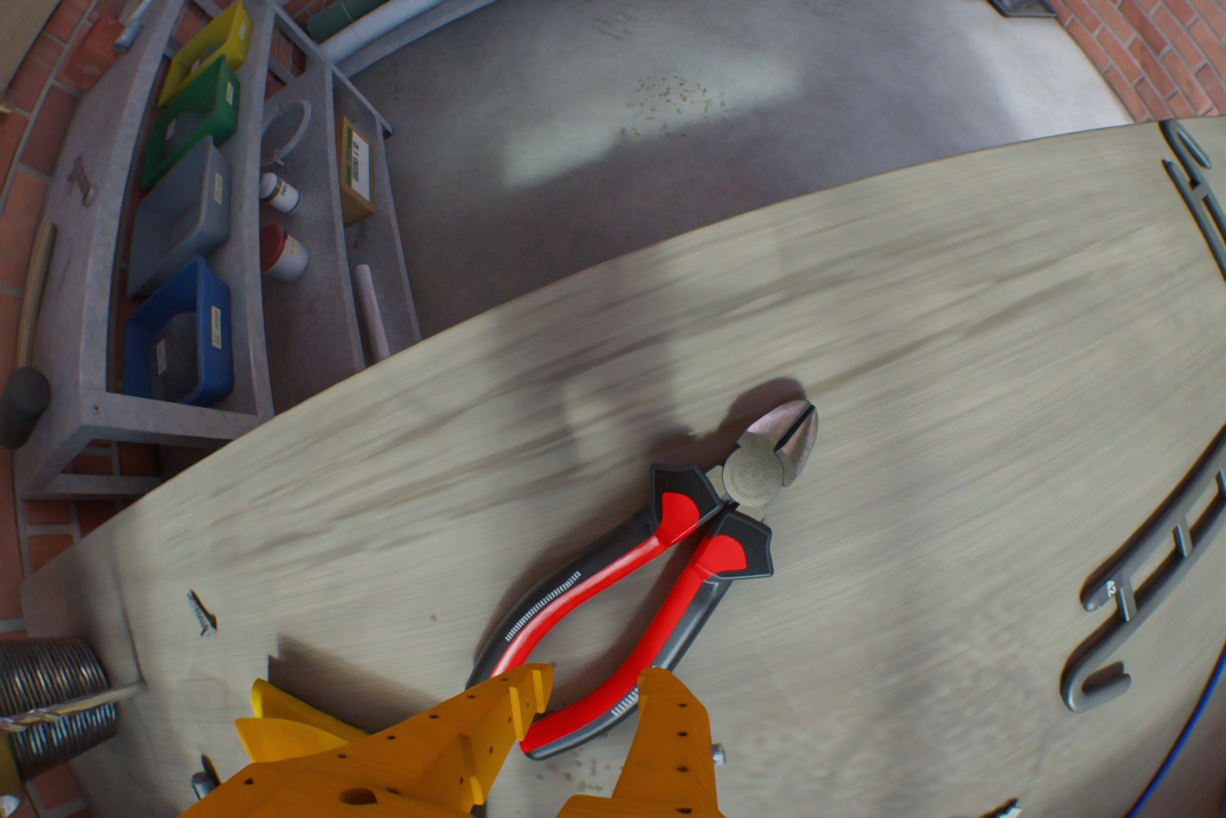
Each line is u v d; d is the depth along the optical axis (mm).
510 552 172
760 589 155
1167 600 112
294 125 920
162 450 578
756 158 1057
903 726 137
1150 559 117
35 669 167
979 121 940
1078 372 134
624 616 162
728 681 153
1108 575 120
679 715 76
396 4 1114
